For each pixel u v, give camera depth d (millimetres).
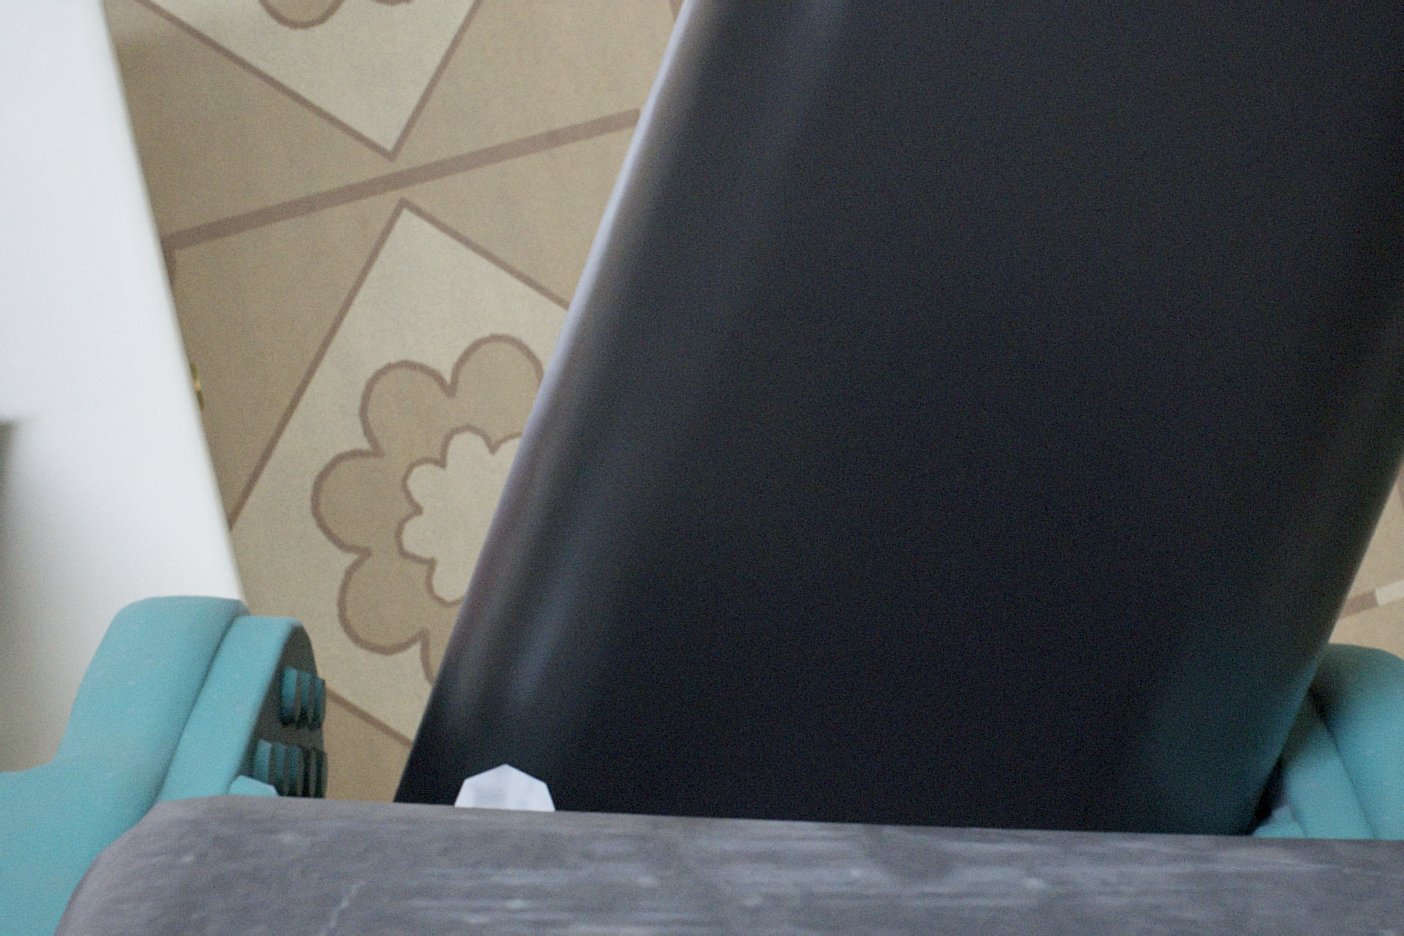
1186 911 50
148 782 122
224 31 1214
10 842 116
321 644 1193
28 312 436
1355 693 136
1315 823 124
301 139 1216
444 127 1230
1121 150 117
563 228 1236
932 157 118
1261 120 116
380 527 1204
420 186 1225
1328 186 116
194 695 132
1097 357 119
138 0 1207
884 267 119
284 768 135
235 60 1213
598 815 53
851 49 118
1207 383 118
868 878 51
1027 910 50
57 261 438
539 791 56
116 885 50
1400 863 52
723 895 50
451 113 1231
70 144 440
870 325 120
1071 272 118
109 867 51
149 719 129
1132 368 118
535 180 1236
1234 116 117
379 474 1207
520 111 1238
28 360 435
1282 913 50
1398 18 115
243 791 124
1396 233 117
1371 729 132
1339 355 118
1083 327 118
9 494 432
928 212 119
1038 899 50
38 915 110
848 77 119
